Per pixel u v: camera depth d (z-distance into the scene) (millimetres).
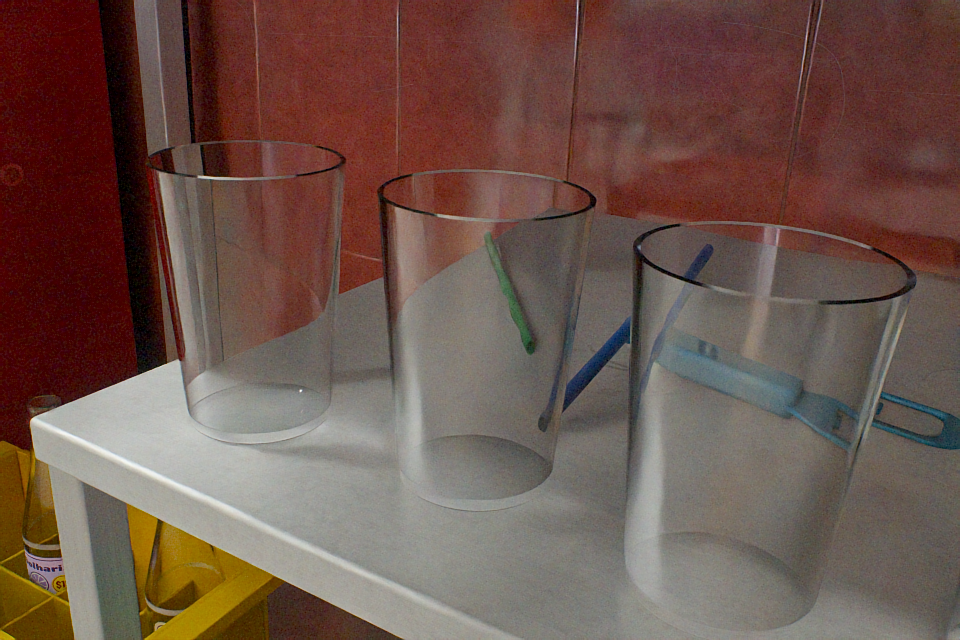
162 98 999
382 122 960
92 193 1115
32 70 1015
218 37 1052
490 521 341
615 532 337
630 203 834
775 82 736
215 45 1058
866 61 695
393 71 934
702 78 766
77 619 442
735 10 736
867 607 302
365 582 310
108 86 1182
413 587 302
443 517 342
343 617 857
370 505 347
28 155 1033
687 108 781
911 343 530
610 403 439
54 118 1050
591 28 806
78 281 1126
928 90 678
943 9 658
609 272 635
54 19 1023
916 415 441
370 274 1031
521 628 286
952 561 329
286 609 864
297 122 1024
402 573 309
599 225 754
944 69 669
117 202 1149
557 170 865
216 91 1079
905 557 330
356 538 327
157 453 378
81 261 1124
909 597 308
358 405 426
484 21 861
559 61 831
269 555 335
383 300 562
